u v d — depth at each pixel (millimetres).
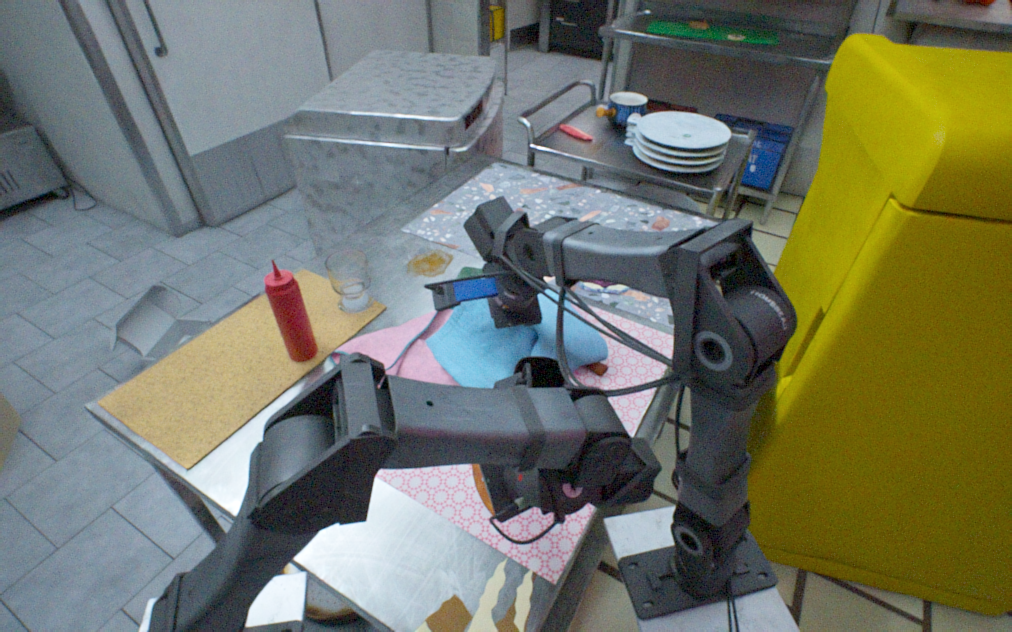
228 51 2662
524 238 607
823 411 1163
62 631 1421
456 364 923
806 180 3285
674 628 620
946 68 1006
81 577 1527
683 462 580
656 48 3291
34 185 2980
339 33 3305
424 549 698
